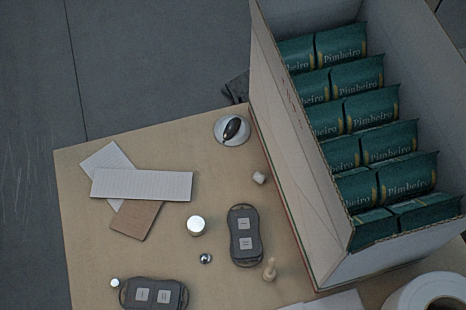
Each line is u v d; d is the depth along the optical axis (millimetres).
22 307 1607
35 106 1988
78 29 2184
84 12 2233
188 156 916
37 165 1858
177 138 935
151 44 2138
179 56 2104
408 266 813
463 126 599
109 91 2020
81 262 822
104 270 815
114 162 908
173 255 826
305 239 748
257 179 875
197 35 2160
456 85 597
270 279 791
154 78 2049
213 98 1998
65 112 1972
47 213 1764
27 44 2145
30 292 1630
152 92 2015
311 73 721
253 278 806
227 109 966
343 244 560
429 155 654
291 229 846
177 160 913
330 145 673
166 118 1954
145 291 780
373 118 731
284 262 818
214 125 948
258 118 876
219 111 964
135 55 2109
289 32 785
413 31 657
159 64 2084
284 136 704
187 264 818
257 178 875
